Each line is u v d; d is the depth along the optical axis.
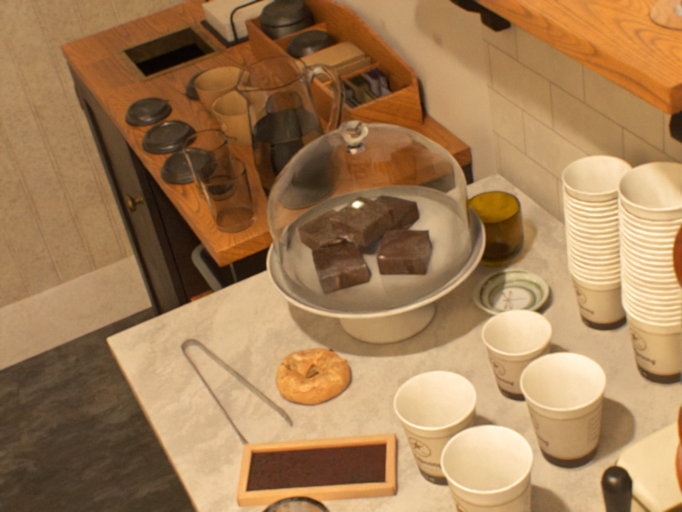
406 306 1.415
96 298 3.140
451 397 1.326
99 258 3.100
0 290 3.022
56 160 2.915
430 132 1.935
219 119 1.985
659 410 1.361
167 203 2.259
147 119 2.119
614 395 1.391
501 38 1.621
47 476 2.770
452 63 1.820
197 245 2.335
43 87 2.808
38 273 3.045
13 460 2.834
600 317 1.458
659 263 1.264
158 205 2.253
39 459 2.821
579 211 1.368
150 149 2.036
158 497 2.654
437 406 1.337
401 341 1.531
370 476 1.341
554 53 1.507
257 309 1.639
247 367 1.544
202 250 2.302
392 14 1.958
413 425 1.254
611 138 1.463
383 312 1.404
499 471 1.229
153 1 2.823
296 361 1.497
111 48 2.409
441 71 1.869
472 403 1.295
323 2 2.142
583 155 1.543
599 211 1.353
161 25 2.457
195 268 2.360
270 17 2.161
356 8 2.096
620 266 1.407
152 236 2.348
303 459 1.380
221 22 2.315
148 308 3.223
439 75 1.882
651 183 1.300
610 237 1.378
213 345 1.593
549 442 1.286
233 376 1.534
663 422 1.345
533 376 1.305
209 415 1.484
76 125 2.892
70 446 2.838
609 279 1.413
